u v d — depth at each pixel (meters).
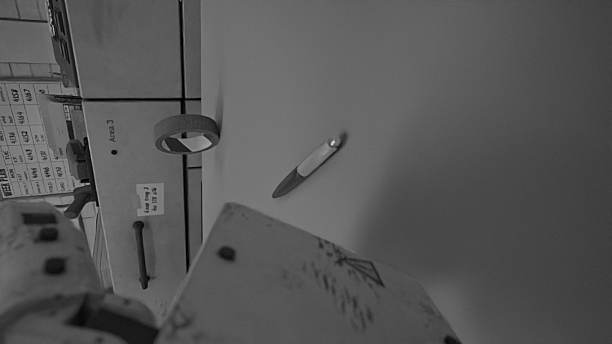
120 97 0.826
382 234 0.188
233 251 0.092
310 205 0.271
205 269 0.081
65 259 0.076
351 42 0.201
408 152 0.164
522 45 0.111
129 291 1.093
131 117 0.850
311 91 0.253
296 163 0.290
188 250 1.147
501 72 0.119
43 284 0.070
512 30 0.114
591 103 0.095
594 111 0.095
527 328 0.117
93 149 0.853
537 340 0.114
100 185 0.902
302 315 0.082
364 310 0.097
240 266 0.089
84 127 1.247
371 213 0.196
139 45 0.789
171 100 0.914
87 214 3.077
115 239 0.990
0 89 2.421
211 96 0.626
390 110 0.174
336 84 0.220
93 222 3.133
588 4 0.094
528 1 0.109
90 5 0.723
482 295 0.133
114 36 0.764
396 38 0.165
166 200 0.990
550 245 0.108
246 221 0.117
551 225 0.108
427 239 0.157
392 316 0.101
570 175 0.102
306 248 0.119
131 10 0.752
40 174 2.776
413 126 0.160
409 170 0.164
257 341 0.067
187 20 0.800
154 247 1.050
